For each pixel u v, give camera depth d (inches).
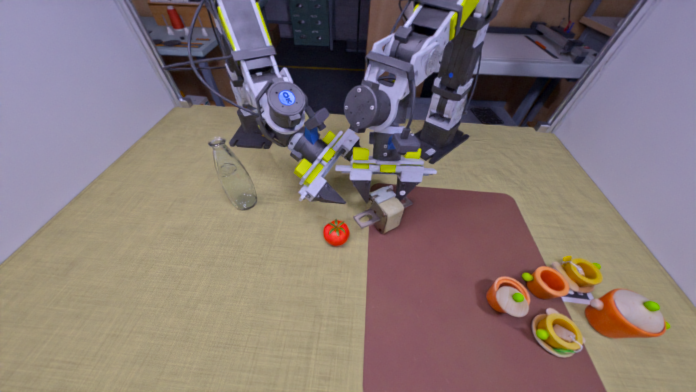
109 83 25.43
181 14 57.93
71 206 22.46
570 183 25.97
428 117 27.49
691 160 18.59
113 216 21.83
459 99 23.38
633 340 16.19
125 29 26.61
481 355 15.35
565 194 24.88
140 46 28.36
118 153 26.99
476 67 50.48
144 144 28.71
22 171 19.43
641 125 22.14
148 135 29.89
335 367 14.85
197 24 59.35
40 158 20.45
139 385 14.07
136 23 26.62
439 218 22.38
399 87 14.22
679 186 19.16
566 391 14.25
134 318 16.39
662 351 15.80
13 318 16.22
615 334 15.44
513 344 15.79
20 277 18.04
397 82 14.21
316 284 18.19
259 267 18.97
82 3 22.48
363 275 18.73
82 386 13.99
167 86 32.24
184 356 15.04
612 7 58.57
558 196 24.68
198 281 18.14
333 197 18.80
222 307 16.97
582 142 27.92
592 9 57.79
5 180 18.53
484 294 17.88
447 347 15.60
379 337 15.88
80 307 16.77
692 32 19.16
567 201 24.25
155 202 23.00
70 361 14.75
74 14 21.95
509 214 22.88
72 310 16.63
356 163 18.32
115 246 19.88
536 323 16.24
